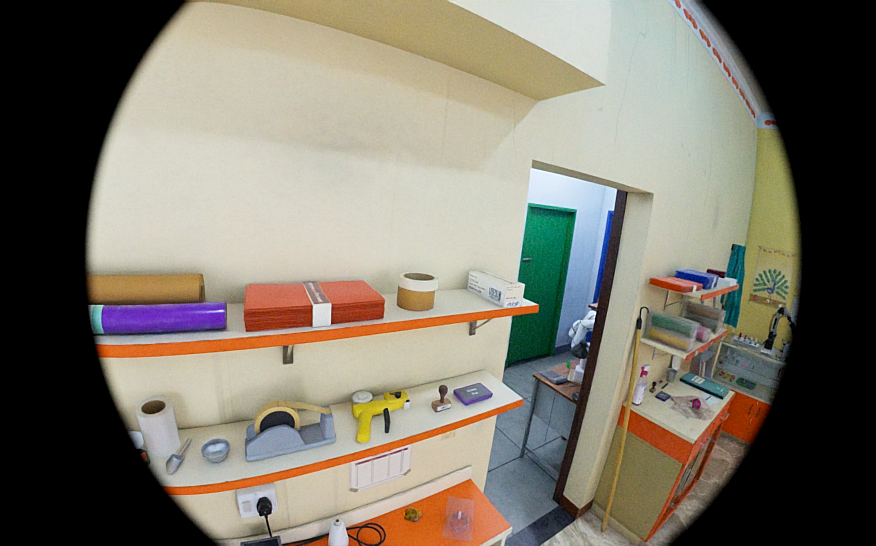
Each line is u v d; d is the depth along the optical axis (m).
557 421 2.202
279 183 0.672
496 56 0.742
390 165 0.798
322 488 0.862
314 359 0.786
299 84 0.652
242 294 0.672
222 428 0.670
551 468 2.208
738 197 2.493
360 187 0.768
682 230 1.840
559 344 4.491
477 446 1.182
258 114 0.623
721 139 2.030
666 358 2.106
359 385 0.867
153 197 0.548
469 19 0.593
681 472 1.485
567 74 0.786
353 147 0.741
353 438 0.716
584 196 4.165
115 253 0.523
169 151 0.549
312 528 0.850
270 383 0.737
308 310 0.587
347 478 0.901
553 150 1.096
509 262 1.083
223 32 0.552
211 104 0.572
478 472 1.220
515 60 0.750
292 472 0.599
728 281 1.822
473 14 0.573
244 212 0.646
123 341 0.421
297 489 0.820
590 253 4.477
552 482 2.219
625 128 1.314
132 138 0.505
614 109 1.249
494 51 0.717
